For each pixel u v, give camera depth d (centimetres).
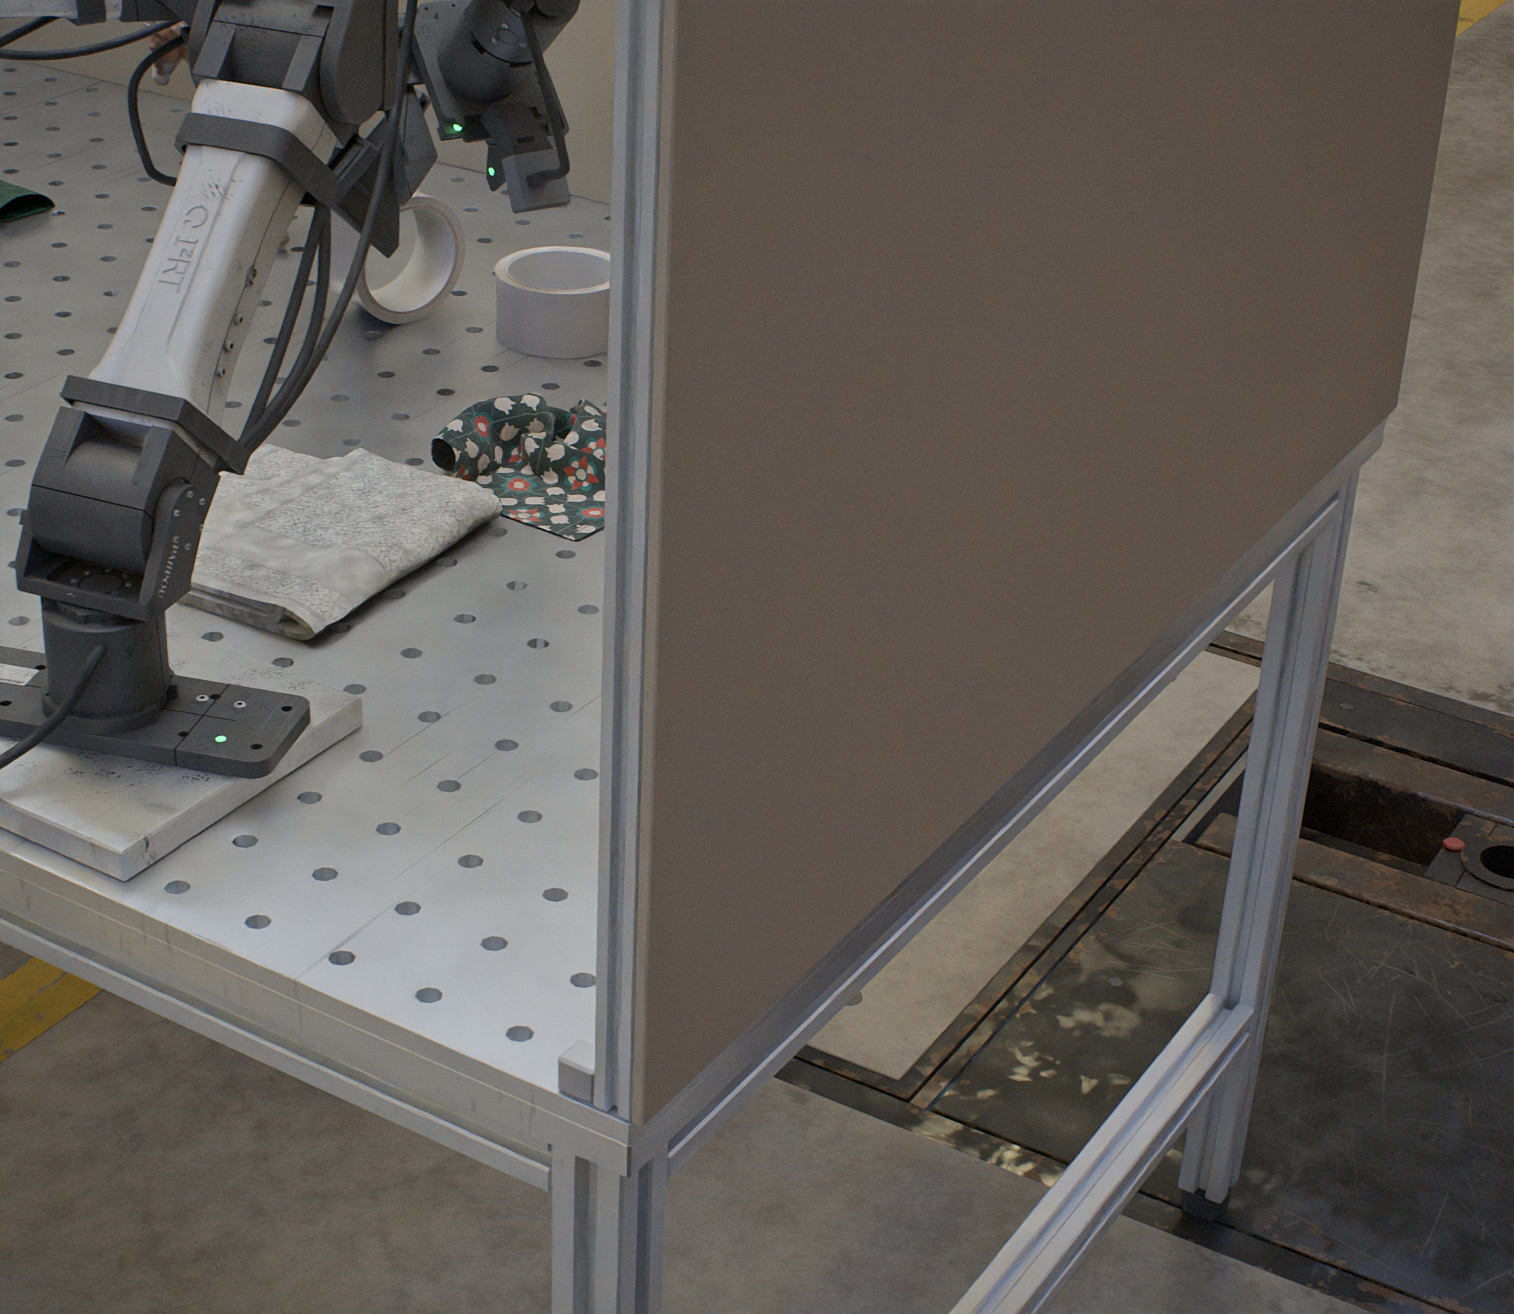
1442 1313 211.3
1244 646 307.2
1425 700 297.9
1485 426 364.7
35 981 242.3
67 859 132.6
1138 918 258.5
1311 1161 227.4
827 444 112.5
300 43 139.9
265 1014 127.1
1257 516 167.0
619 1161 118.0
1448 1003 248.0
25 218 210.3
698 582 106.3
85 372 184.5
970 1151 227.2
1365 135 164.1
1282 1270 215.3
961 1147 227.7
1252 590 176.2
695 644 107.6
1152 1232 218.8
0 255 203.2
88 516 134.3
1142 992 247.9
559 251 194.6
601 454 172.2
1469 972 252.4
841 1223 218.5
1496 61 521.9
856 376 113.0
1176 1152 227.9
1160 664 166.0
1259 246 152.7
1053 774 154.2
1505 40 535.7
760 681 113.6
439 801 138.7
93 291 197.4
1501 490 346.9
